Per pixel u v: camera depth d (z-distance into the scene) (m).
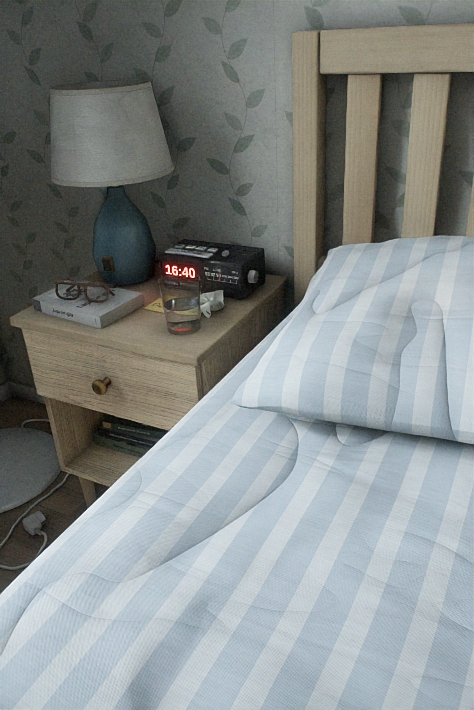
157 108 1.251
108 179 1.186
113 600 0.551
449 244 0.936
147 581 0.569
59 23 1.362
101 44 1.337
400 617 0.522
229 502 0.657
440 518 0.621
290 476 0.690
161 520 0.634
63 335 1.189
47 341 1.239
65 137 1.179
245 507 0.650
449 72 1.018
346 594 0.546
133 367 1.157
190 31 1.232
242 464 0.712
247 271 1.237
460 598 0.536
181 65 1.273
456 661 0.484
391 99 1.116
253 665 0.490
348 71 1.078
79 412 1.453
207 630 0.521
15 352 1.967
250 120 1.257
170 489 0.674
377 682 0.472
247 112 1.253
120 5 1.277
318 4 1.101
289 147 1.245
